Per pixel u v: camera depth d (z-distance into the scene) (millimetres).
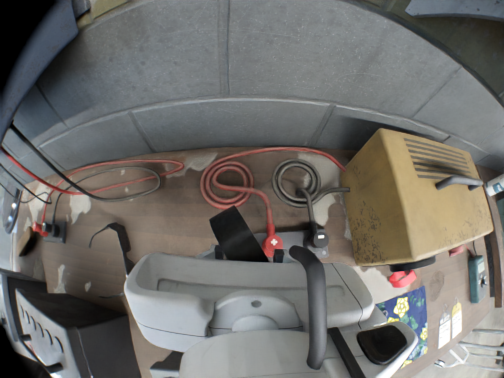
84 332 110
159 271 117
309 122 385
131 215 318
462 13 69
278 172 430
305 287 144
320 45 211
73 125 178
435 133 436
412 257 234
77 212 266
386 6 141
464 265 493
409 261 242
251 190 368
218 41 181
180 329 88
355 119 386
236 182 400
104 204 301
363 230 357
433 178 285
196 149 400
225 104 300
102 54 106
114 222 272
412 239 237
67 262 219
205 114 312
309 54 226
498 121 338
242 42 191
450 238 257
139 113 251
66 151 221
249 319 105
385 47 208
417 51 205
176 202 355
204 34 162
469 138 448
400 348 71
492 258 547
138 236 311
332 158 427
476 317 447
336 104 342
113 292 255
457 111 337
